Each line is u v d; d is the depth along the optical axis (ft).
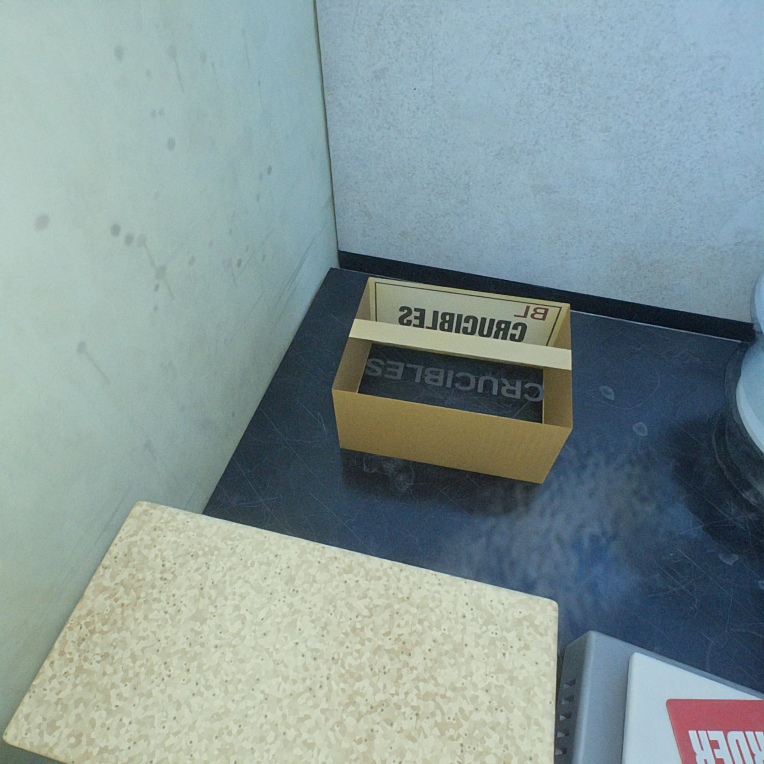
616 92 1.663
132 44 1.004
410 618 0.792
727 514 1.674
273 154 1.672
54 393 1.001
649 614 1.489
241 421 1.875
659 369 2.047
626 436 1.857
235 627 0.786
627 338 2.149
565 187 1.956
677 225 1.951
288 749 0.693
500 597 0.811
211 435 1.672
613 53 1.584
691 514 1.675
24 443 0.957
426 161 2.028
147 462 1.355
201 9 1.179
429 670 0.749
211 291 1.482
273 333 1.988
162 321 1.287
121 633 0.782
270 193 1.711
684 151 1.744
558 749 1.213
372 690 0.734
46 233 0.907
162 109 1.124
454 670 0.749
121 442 1.232
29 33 0.800
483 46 1.665
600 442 1.843
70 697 0.731
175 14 1.101
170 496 1.505
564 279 2.283
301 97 1.783
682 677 1.092
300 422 1.903
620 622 1.477
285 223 1.878
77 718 0.716
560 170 1.910
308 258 2.181
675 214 1.920
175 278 1.302
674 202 1.887
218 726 0.709
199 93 1.237
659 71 1.588
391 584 0.824
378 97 1.885
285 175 1.792
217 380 1.631
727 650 1.431
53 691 0.736
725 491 1.724
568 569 1.569
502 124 1.839
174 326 1.342
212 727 0.708
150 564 0.846
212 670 0.751
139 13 1.004
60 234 0.936
